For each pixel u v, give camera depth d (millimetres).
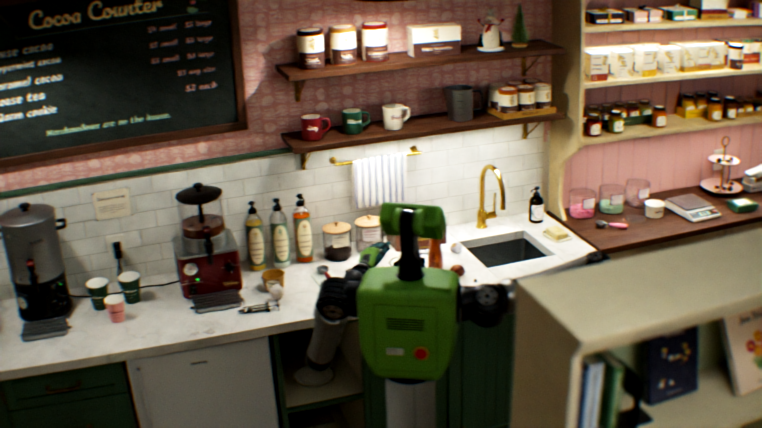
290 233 3666
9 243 3034
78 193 3309
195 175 3440
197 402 3182
